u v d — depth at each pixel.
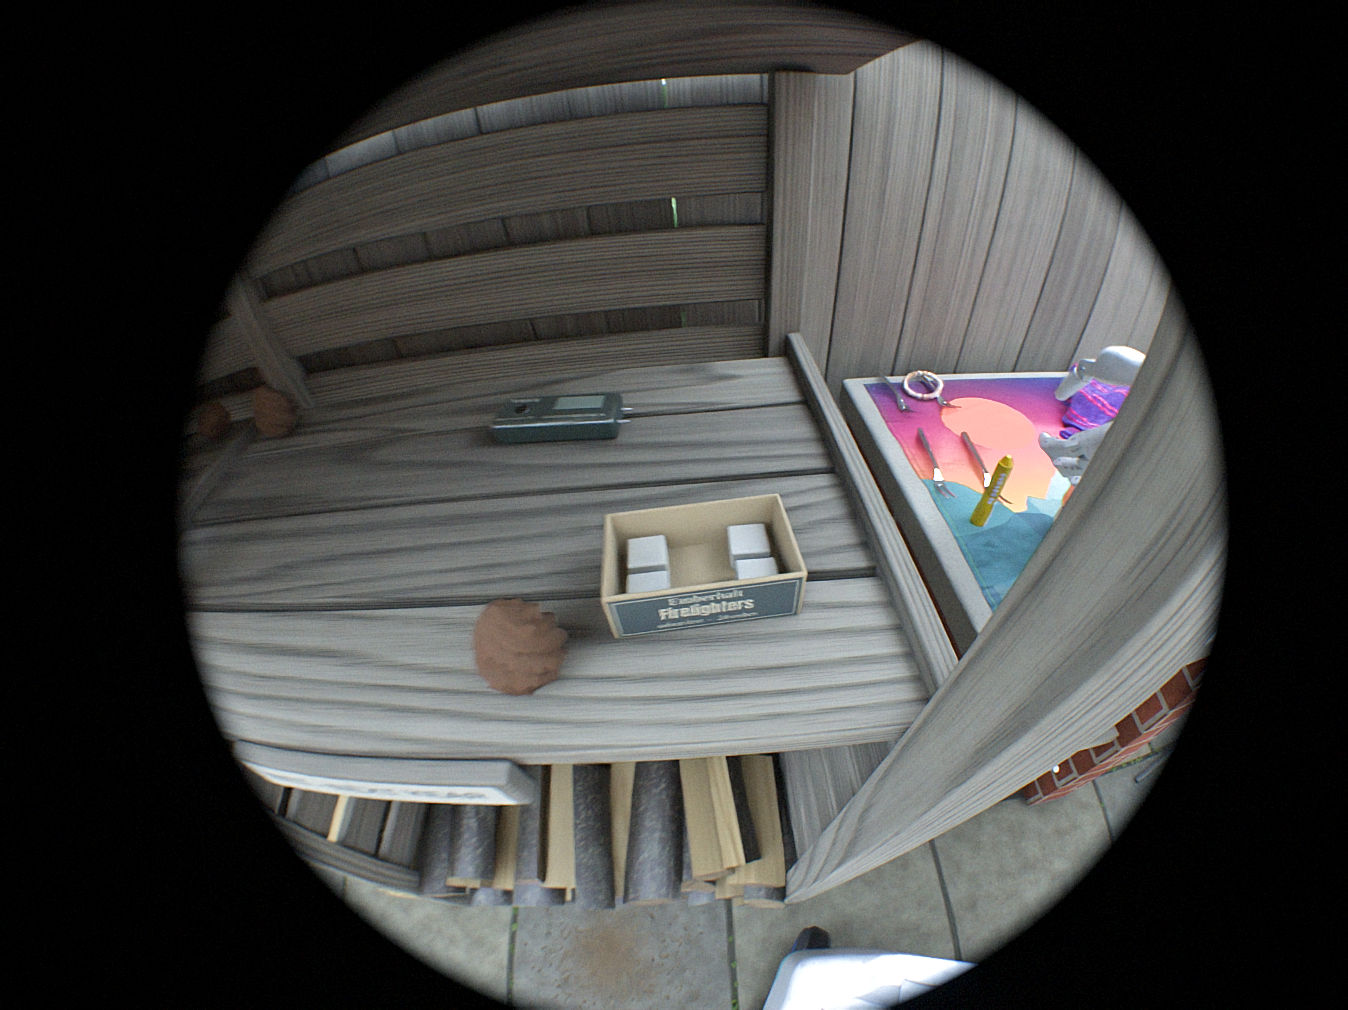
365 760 0.247
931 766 0.208
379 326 0.564
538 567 0.348
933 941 0.778
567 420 0.450
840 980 0.511
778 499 0.322
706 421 0.480
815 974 0.521
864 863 0.365
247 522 0.410
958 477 0.512
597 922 0.854
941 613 0.463
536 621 0.251
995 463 0.526
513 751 0.251
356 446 0.493
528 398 0.486
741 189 0.485
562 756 0.251
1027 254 0.580
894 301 0.629
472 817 0.764
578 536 0.370
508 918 0.856
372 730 0.259
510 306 0.563
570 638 0.302
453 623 0.315
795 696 0.266
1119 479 0.099
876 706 0.258
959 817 0.234
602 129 0.436
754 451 0.438
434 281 0.532
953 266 0.594
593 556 0.353
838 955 0.547
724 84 0.446
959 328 0.659
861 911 0.841
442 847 0.771
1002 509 0.472
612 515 0.320
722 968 0.785
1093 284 0.605
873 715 0.254
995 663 0.156
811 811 0.627
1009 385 0.655
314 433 0.524
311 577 0.352
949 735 0.190
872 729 0.249
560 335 0.645
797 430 0.458
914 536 0.484
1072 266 0.588
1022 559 0.423
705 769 0.816
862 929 0.816
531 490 0.419
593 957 0.805
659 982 0.769
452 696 0.275
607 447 0.456
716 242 0.525
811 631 0.296
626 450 0.451
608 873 0.702
